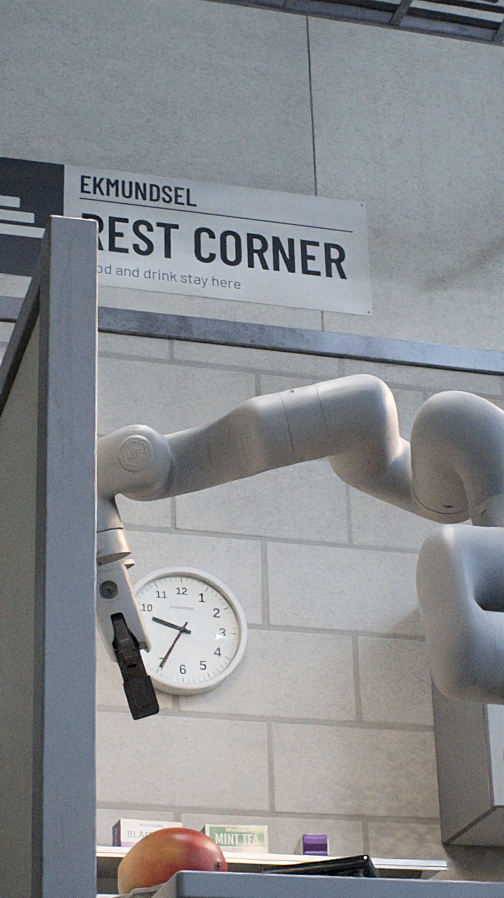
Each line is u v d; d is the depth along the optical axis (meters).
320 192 5.016
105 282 4.737
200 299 4.791
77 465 1.935
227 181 4.955
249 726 4.373
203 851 2.196
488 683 2.067
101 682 4.324
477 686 2.067
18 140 4.842
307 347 4.801
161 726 4.319
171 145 4.955
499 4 5.445
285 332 4.802
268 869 1.911
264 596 4.514
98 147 4.895
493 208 5.142
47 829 1.777
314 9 4.578
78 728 1.825
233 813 4.281
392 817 4.374
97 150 4.890
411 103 5.215
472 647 2.059
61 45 4.994
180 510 4.545
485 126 5.249
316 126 5.100
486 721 4.200
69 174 4.836
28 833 1.921
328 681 4.468
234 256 4.864
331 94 5.156
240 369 4.743
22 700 2.021
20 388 2.224
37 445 1.982
